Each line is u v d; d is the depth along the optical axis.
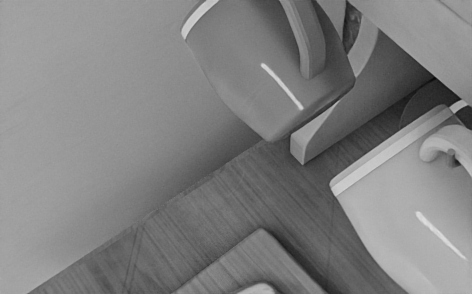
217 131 0.992
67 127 0.820
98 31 0.759
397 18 0.447
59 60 0.753
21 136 0.789
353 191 0.444
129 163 0.924
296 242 0.794
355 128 0.856
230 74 0.497
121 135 0.881
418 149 0.430
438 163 0.429
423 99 0.749
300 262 0.783
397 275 0.448
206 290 0.751
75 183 0.887
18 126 0.777
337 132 0.837
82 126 0.833
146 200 0.995
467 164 0.399
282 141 0.855
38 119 0.787
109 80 0.812
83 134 0.842
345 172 0.444
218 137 1.002
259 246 0.773
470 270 0.427
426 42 0.437
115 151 0.894
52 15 0.713
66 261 0.976
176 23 0.818
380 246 0.444
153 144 0.928
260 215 0.811
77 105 0.808
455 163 0.408
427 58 0.444
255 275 0.757
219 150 1.023
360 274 0.776
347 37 1.098
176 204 0.820
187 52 0.858
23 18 0.697
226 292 0.750
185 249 0.794
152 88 0.861
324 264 0.782
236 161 0.845
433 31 0.428
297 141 0.821
